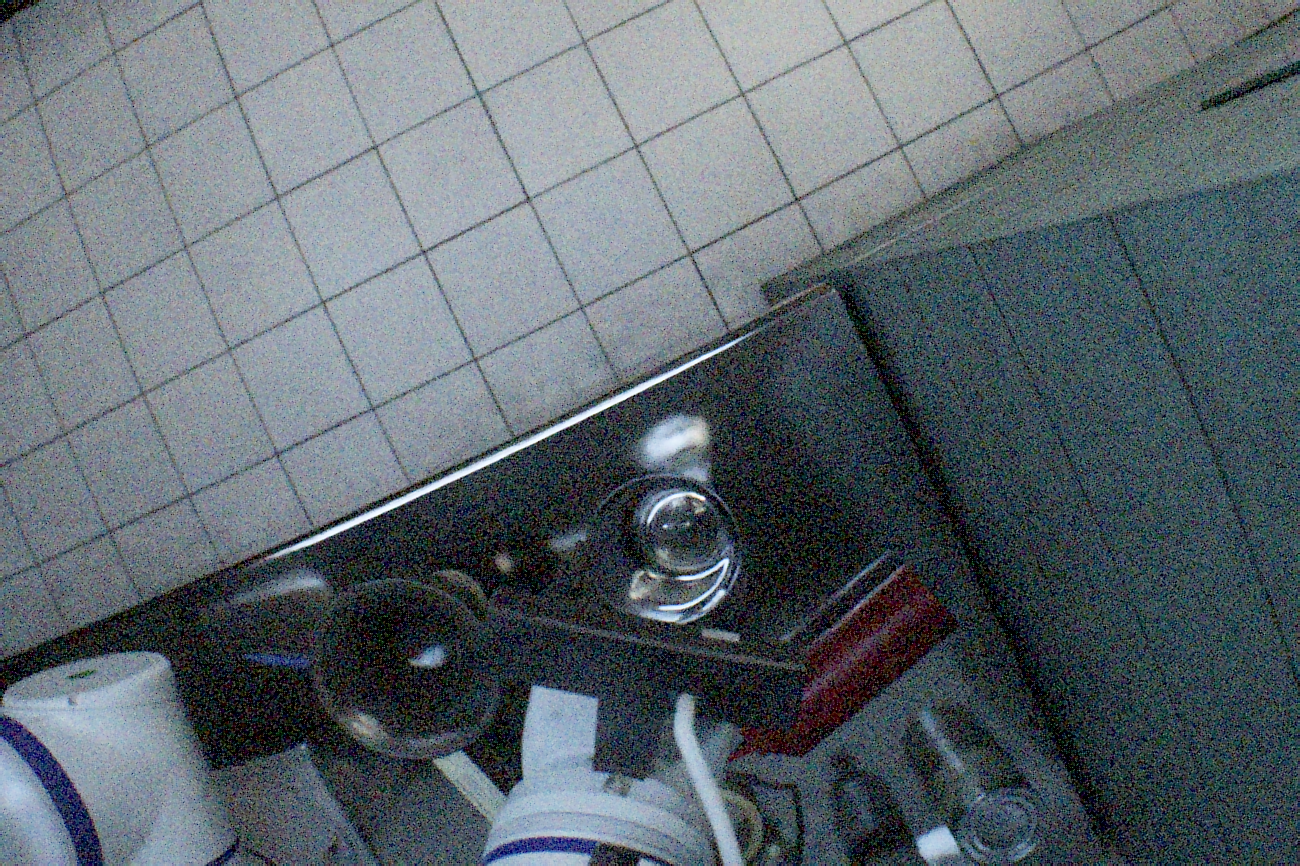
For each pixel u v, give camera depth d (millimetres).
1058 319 498
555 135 1898
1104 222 398
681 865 390
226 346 1848
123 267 1861
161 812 677
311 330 1853
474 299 1863
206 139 1891
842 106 1909
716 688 391
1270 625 379
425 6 1924
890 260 795
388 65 1910
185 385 1837
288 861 822
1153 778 673
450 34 1920
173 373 1839
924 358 840
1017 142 1904
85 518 1802
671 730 471
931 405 898
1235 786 491
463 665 784
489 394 1844
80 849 592
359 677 775
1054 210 501
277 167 1887
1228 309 326
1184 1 1941
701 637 405
